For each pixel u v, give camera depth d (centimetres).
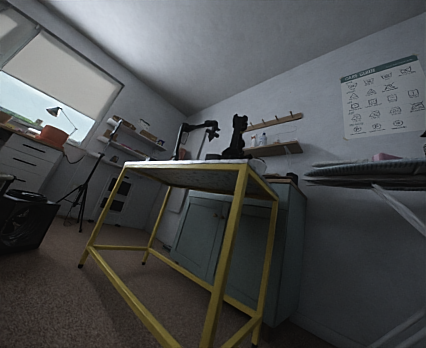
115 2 162.8
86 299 62.8
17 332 39.0
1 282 54.4
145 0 155.4
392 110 99.8
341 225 94.3
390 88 105.7
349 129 114.3
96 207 205.2
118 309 63.1
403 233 74.7
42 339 40.0
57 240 112.0
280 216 82.7
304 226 105.1
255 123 188.1
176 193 233.3
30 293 55.0
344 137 114.5
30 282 60.7
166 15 165.0
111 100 238.0
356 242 86.1
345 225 92.9
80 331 47.1
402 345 40.4
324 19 133.8
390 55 114.3
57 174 186.3
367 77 120.2
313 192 113.5
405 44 109.4
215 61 203.3
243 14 147.7
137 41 202.4
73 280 72.5
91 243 90.1
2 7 158.0
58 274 73.0
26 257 77.1
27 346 36.5
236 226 44.4
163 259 107.4
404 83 100.6
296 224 92.0
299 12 134.5
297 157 133.7
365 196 92.1
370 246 81.4
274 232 77.4
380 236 80.3
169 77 249.0
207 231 113.1
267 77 205.4
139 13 168.8
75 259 93.4
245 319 81.1
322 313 82.2
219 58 197.9
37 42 177.4
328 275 88.1
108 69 234.2
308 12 132.7
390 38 119.2
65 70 197.8
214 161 59.2
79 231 146.3
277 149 138.0
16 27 163.3
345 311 76.6
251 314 66.0
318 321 81.8
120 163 240.7
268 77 205.0
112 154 233.2
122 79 248.8
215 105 278.5
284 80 185.9
